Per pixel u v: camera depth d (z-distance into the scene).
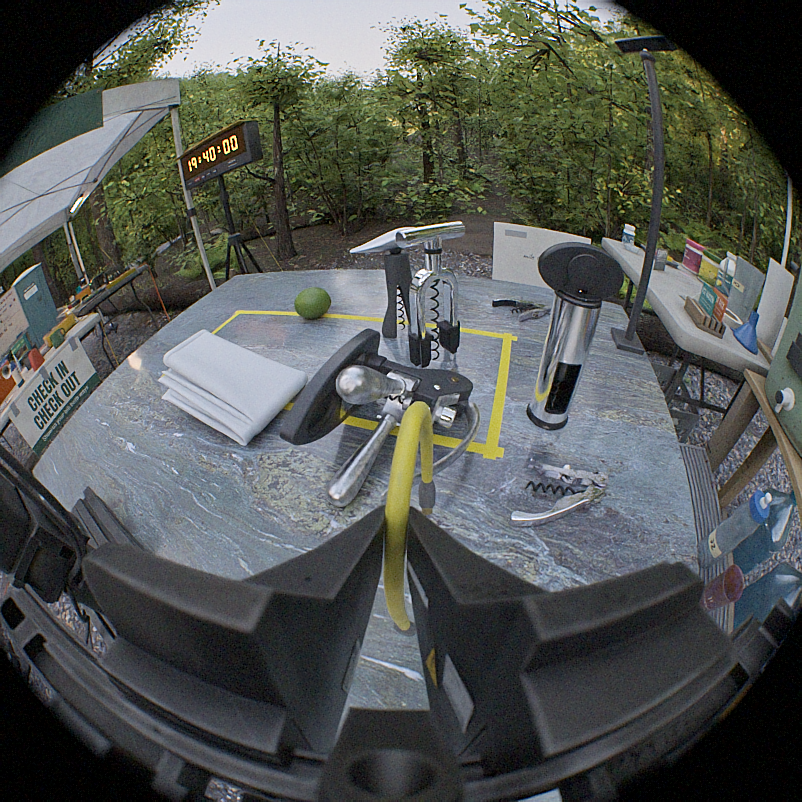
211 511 0.296
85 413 0.463
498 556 0.243
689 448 0.562
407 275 0.441
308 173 3.795
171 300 2.747
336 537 0.069
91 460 0.359
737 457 0.891
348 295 0.653
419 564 0.070
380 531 0.080
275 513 0.294
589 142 1.585
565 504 0.253
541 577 0.221
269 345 0.534
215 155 1.053
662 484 0.255
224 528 0.281
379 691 0.165
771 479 0.682
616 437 0.316
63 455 0.371
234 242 1.447
